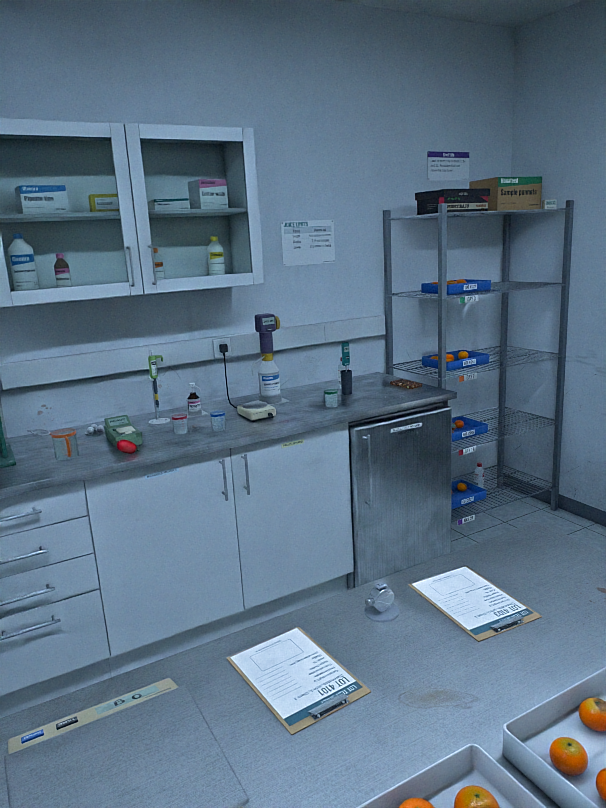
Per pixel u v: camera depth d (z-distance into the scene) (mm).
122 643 2338
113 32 2447
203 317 2854
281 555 2616
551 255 3447
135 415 2781
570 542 1507
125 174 2278
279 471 2530
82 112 2448
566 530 3415
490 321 3741
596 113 3077
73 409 2651
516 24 3342
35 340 2525
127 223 2315
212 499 2406
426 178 3311
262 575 2588
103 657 2312
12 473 2122
